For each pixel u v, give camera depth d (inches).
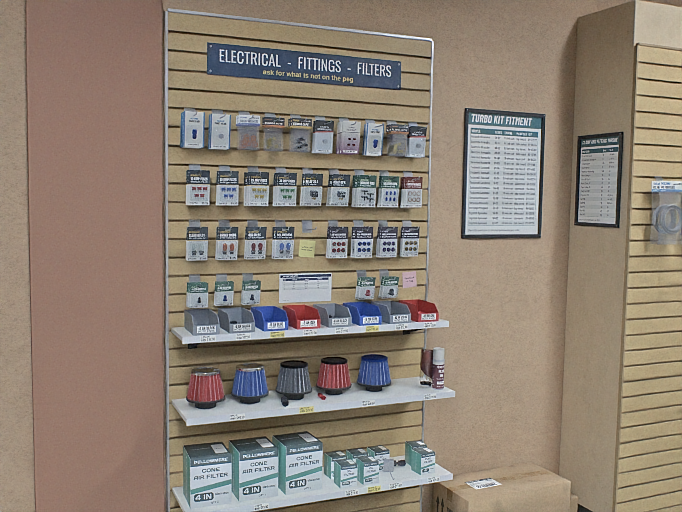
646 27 137.73
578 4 150.38
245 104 123.70
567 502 143.72
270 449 119.90
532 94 147.62
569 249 154.15
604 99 144.05
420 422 142.55
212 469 116.25
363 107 132.33
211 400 116.61
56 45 109.44
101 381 116.07
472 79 141.77
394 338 138.74
